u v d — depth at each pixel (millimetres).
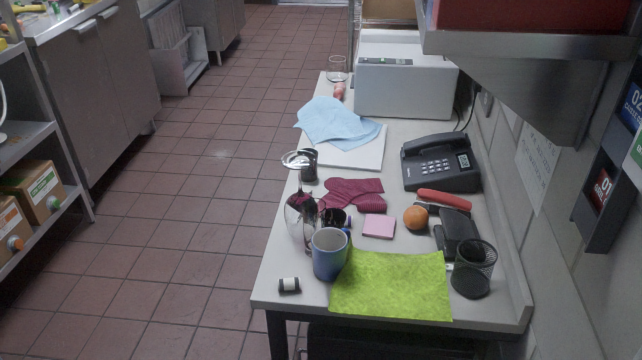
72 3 2227
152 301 1911
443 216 1081
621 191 572
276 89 3566
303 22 4915
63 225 2305
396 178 1331
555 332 791
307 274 1037
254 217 2336
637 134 492
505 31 606
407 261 1046
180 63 3331
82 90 2179
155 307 1887
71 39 2078
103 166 2390
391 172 1356
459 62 693
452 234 1034
